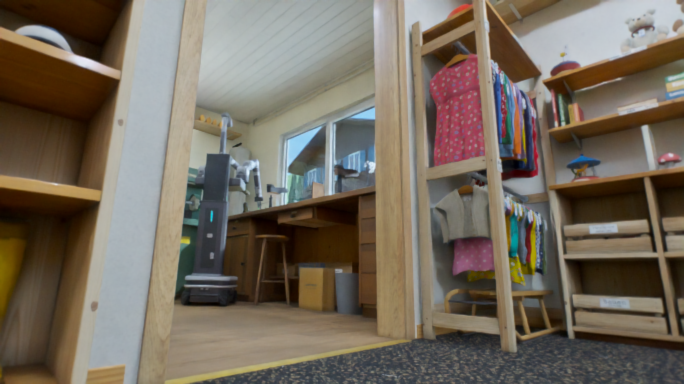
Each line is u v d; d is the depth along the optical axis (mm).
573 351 1437
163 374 877
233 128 5108
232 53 3618
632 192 1942
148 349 862
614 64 1954
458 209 1709
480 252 1673
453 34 1819
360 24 3161
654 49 1821
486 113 1618
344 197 2697
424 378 995
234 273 3742
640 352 1451
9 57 575
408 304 1633
